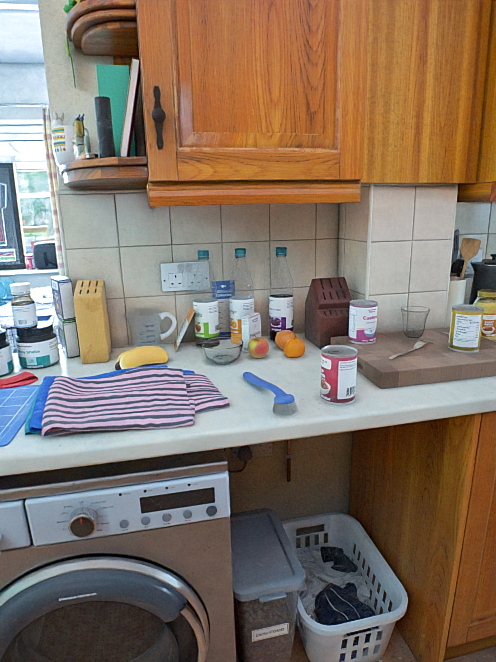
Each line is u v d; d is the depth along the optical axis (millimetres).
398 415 891
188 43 893
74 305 1158
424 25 1077
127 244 1280
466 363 1017
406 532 1283
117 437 800
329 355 892
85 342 1188
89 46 1076
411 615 1284
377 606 1383
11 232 3568
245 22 905
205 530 866
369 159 1136
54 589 778
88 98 1167
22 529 775
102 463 784
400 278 1269
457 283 1382
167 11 868
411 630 1290
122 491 798
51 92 1145
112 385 978
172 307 1356
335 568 1480
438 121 1149
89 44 1063
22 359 1167
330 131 1005
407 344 1172
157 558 860
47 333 1177
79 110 1170
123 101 1029
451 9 1080
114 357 1256
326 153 1010
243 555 1200
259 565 1164
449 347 1126
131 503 807
